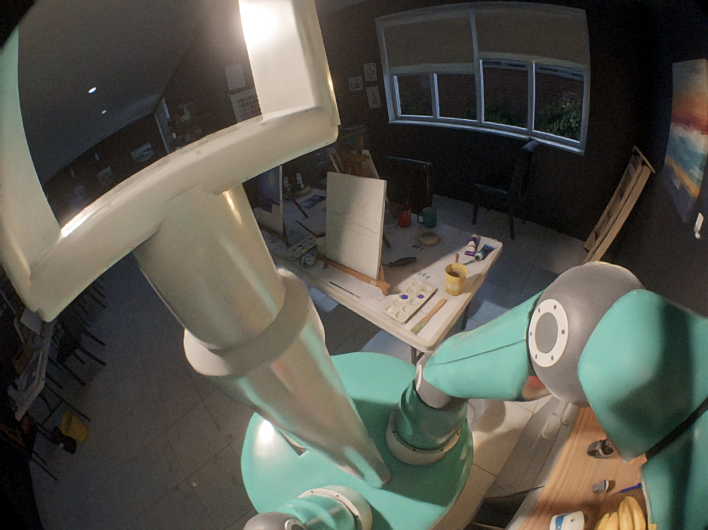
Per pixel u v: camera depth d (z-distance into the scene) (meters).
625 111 1.254
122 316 2.433
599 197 1.917
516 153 2.352
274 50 0.063
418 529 0.341
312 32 0.055
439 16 1.927
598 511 0.253
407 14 2.074
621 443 0.058
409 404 0.440
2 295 1.327
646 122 1.123
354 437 0.169
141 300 2.621
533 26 1.417
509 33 1.629
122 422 1.360
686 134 0.454
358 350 1.800
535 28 1.419
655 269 0.883
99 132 3.469
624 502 0.209
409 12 2.068
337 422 0.138
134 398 1.559
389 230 1.515
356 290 1.184
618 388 0.069
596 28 0.943
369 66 2.807
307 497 0.348
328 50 2.867
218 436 1.362
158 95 3.812
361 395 0.595
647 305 0.074
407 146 3.264
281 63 0.065
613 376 0.074
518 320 0.169
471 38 1.917
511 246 2.394
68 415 1.099
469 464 0.437
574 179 2.036
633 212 1.501
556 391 0.121
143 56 1.507
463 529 0.773
